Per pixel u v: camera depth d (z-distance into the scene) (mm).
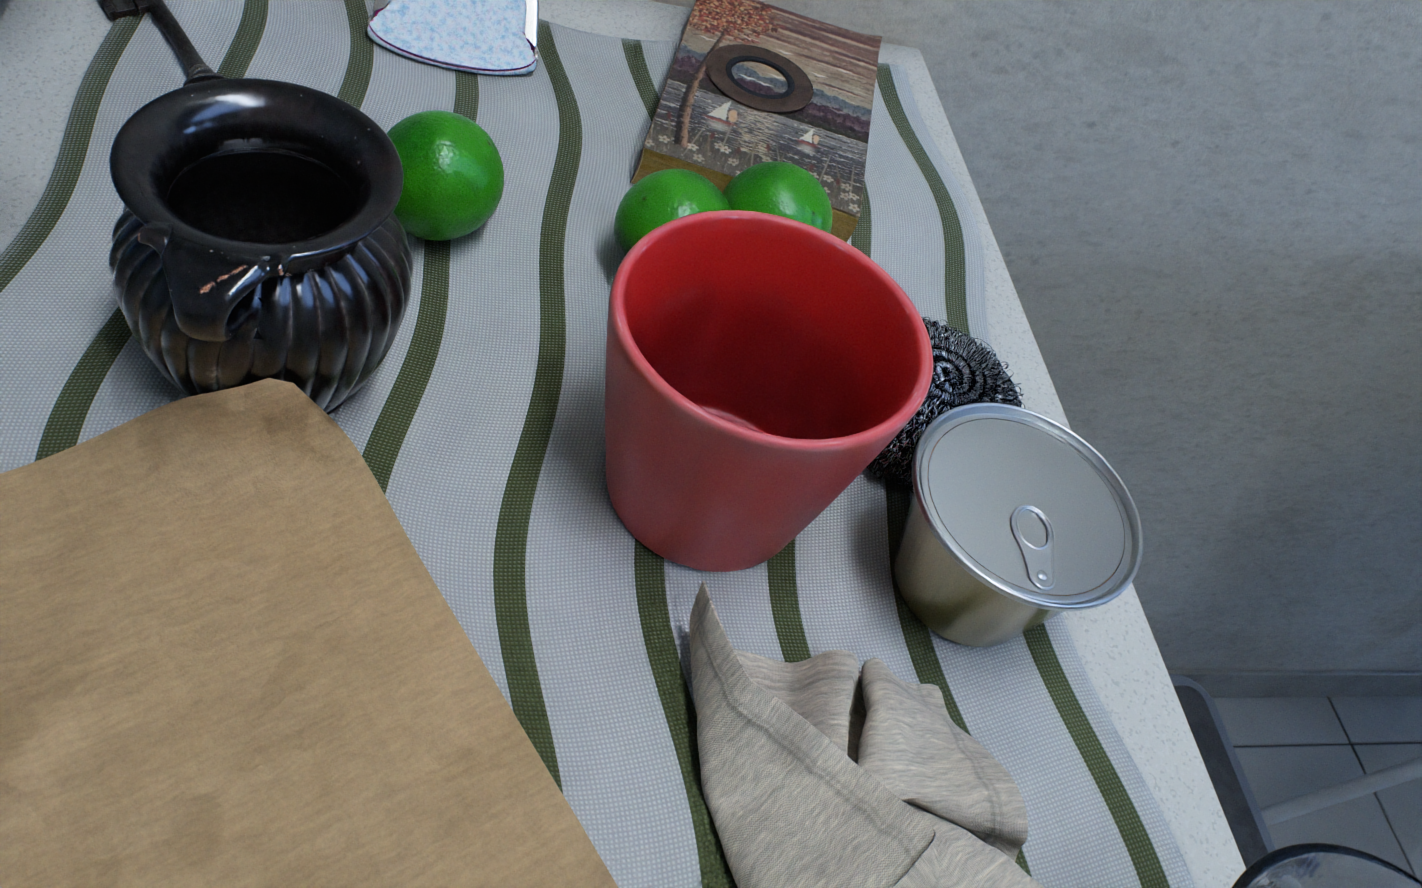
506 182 514
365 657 353
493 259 480
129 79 489
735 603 404
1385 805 1581
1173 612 1394
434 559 382
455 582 379
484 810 333
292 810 319
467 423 422
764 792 350
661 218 455
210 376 353
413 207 443
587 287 485
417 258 469
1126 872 377
